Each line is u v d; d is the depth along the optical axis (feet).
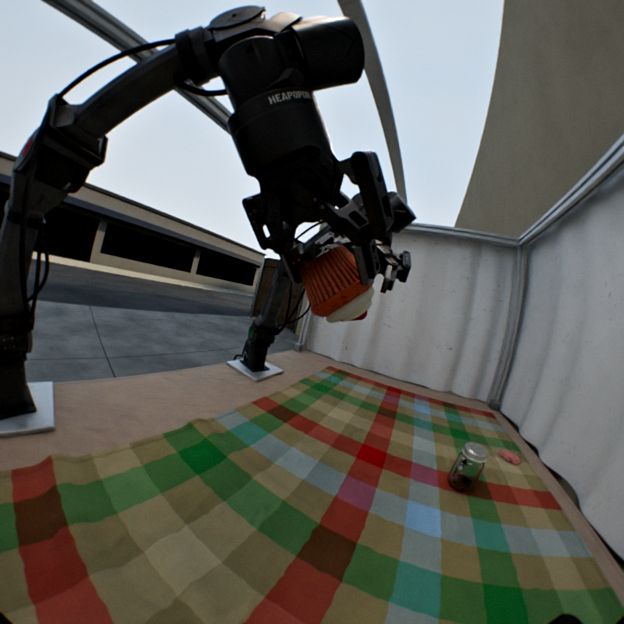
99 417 0.761
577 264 1.145
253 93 0.339
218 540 0.442
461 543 0.462
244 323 16.007
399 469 1.039
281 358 2.968
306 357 3.312
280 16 0.291
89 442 0.580
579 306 1.083
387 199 0.451
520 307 2.156
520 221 2.573
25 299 0.370
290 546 0.489
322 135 0.407
